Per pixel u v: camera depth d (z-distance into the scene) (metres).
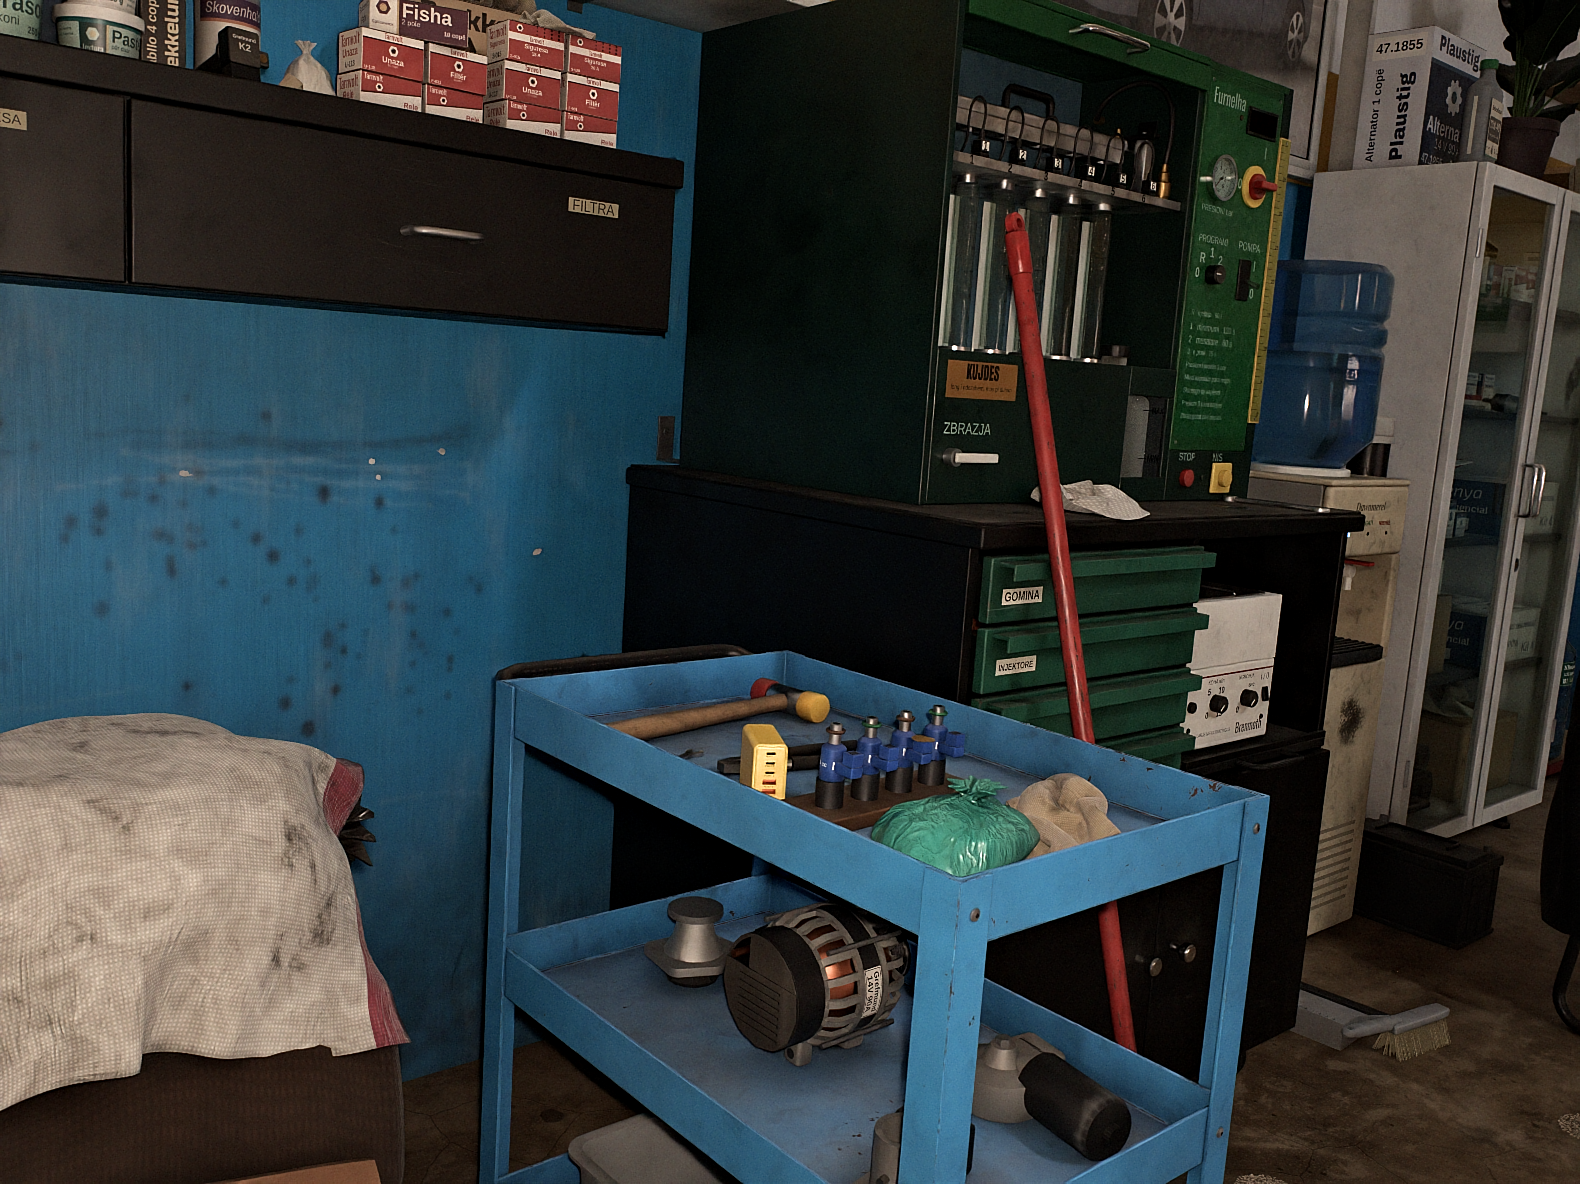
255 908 1.101
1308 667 2.108
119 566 1.658
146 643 1.692
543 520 2.031
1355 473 2.831
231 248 1.380
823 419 1.780
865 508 1.633
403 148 1.479
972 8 1.578
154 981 1.037
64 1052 0.992
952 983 0.946
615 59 1.683
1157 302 1.964
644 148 2.044
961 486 1.699
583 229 1.637
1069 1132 1.205
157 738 1.202
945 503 1.685
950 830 1.047
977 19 1.729
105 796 1.065
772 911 1.719
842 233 1.736
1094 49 1.727
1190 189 1.917
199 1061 1.081
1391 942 2.814
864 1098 1.291
